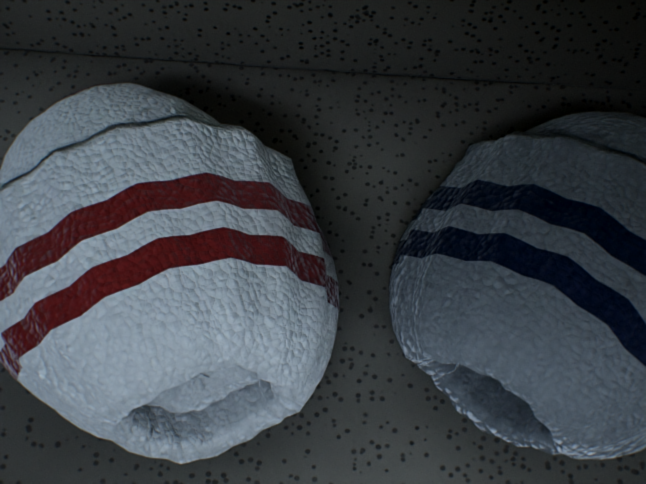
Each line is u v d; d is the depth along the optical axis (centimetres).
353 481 28.4
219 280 24.7
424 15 32.8
